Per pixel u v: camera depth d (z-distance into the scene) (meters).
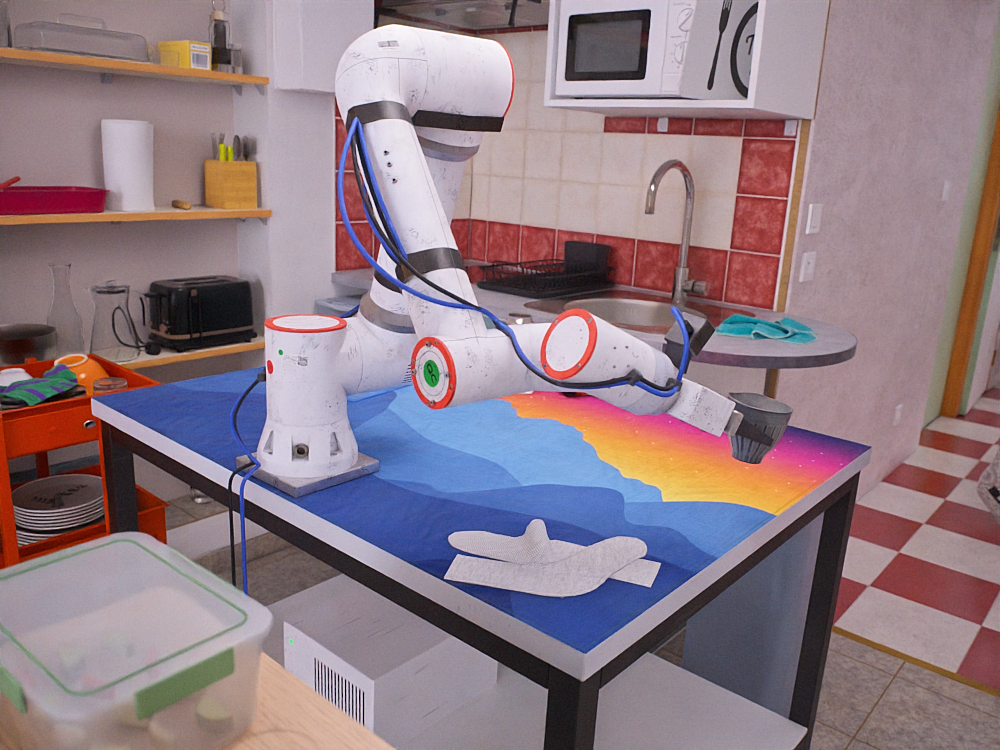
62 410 1.603
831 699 2.071
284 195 2.427
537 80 2.741
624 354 0.867
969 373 4.552
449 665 1.562
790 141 2.228
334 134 2.509
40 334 2.110
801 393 2.548
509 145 2.865
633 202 2.580
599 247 2.547
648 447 1.420
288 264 2.489
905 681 2.158
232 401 1.548
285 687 0.584
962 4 3.025
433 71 0.990
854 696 2.087
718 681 1.932
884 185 2.750
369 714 1.432
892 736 1.942
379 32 0.974
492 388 0.893
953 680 2.172
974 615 2.503
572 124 2.680
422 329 0.893
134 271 2.312
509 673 1.734
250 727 0.541
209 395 1.577
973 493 3.483
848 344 1.952
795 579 1.787
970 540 3.026
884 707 2.048
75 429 1.628
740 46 1.981
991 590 2.662
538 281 2.504
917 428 3.908
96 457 2.291
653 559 1.021
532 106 2.772
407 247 0.902
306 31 2.209
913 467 3.759
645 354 0.894
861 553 2.880
